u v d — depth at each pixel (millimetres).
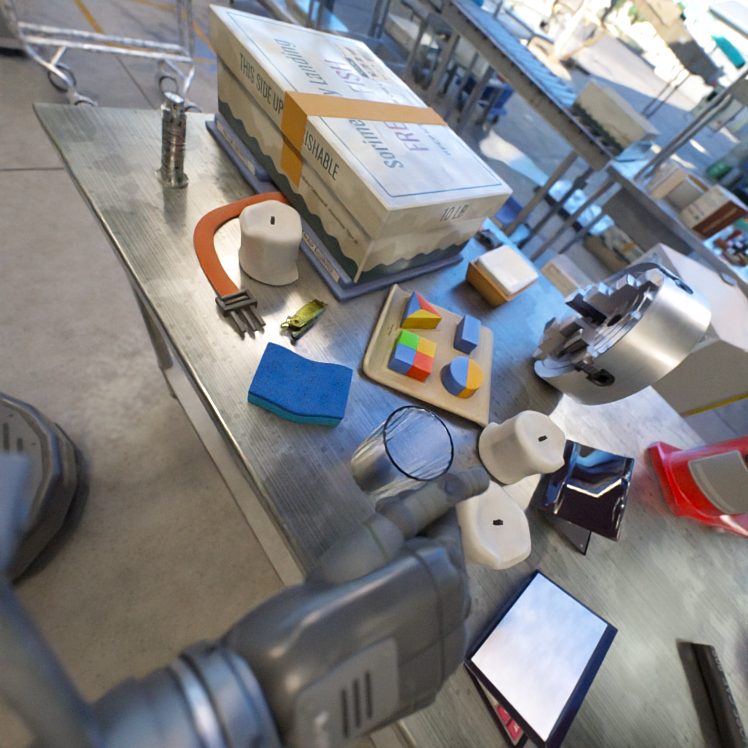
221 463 883
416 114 487
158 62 1832
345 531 303
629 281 401
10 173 1338
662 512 471
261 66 389
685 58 7539
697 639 386
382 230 357
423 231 428
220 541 989
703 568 446
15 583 726
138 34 2189
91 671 774
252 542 1017
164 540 942
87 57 1878
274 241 357
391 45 4208
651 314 362
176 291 362
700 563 449
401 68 2546
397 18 3846
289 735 103
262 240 353
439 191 391
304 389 329
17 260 1178
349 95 434
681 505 470
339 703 110
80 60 1843
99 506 926
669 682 347
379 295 479
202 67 2278
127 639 820
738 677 381
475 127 3814
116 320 1201
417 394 398
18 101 1537
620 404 567
